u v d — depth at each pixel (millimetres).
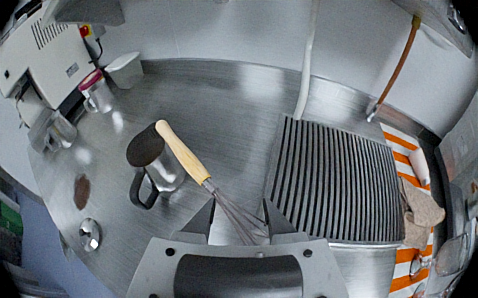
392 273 143
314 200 231
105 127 388
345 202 223
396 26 166
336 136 297
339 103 410
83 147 349
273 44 363
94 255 191
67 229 208
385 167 250
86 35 353
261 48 384
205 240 110
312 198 230
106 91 394
